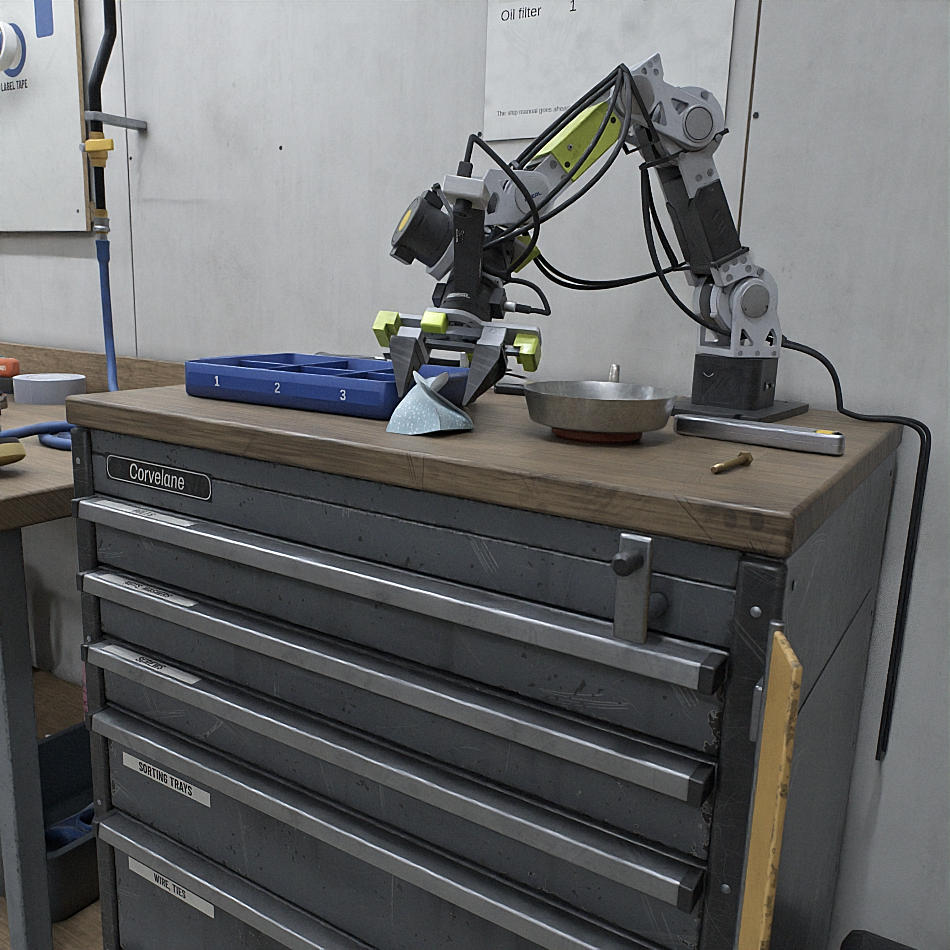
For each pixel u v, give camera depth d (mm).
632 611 584
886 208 1024
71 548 2038
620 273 1211
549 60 1214
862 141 1026
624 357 1228
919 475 993
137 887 1058
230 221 1596
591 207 1218
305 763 860
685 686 599
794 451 785
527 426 871
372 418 880
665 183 958
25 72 1809
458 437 795
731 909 632
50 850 1468
